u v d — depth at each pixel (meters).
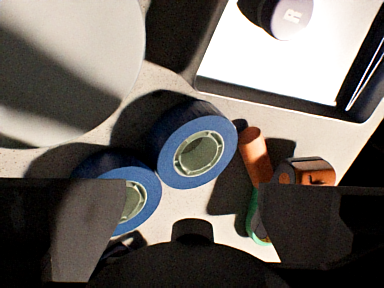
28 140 0.151
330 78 0.294
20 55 0.136
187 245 0.083
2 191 0.108
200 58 0.212
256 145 0.283
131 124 0.243
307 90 0.290
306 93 0.291
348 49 0.284
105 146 0.243
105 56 0.147
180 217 0.315
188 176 0.263
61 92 0.148
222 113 0.255
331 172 0.310
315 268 0.098
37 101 0.146
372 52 0.289
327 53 0.277
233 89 0.253
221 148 0.263
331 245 0.113
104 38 0.143
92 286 0.083
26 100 0.144
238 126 0.285
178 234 0.087
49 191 0.110
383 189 0.111
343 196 0.107
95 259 0.149
